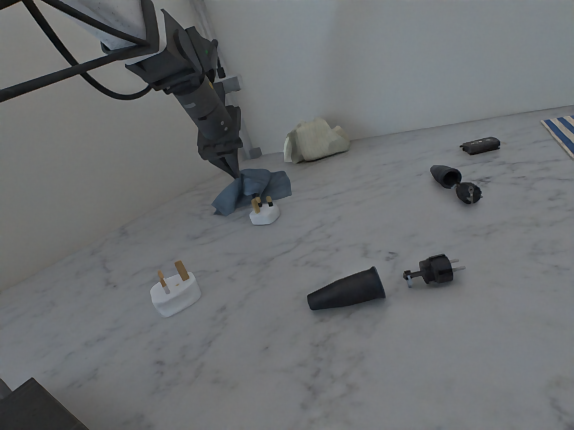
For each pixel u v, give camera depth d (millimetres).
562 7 544
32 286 554
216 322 310
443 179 454
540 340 197
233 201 608
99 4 313
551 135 492
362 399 197
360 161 662
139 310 373
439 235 334
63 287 507
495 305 231
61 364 320
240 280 369
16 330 417
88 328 369
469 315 230
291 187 637
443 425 170
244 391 227
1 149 574
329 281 318
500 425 161
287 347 254
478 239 308
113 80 735
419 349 217
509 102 648
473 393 180
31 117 611
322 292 273
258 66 914
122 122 751
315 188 589
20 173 597
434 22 651
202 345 285
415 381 197
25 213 603
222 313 321
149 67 420
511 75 626
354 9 717
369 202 462
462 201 385
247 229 504
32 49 611
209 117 512
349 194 513
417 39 681
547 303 219
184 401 234
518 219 319
